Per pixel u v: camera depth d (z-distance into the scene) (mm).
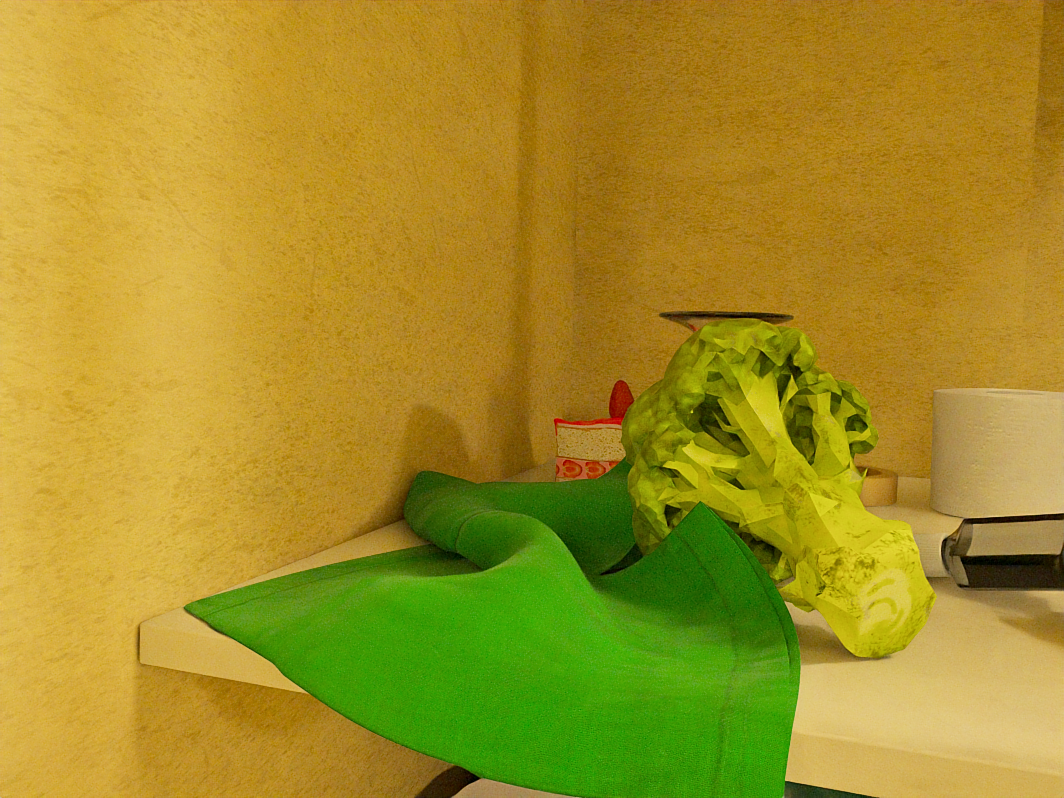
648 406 434
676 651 358
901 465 914
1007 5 860
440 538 480
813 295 933
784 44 930
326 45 502
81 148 342
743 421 418
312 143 493
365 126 548
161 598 396
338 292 527
